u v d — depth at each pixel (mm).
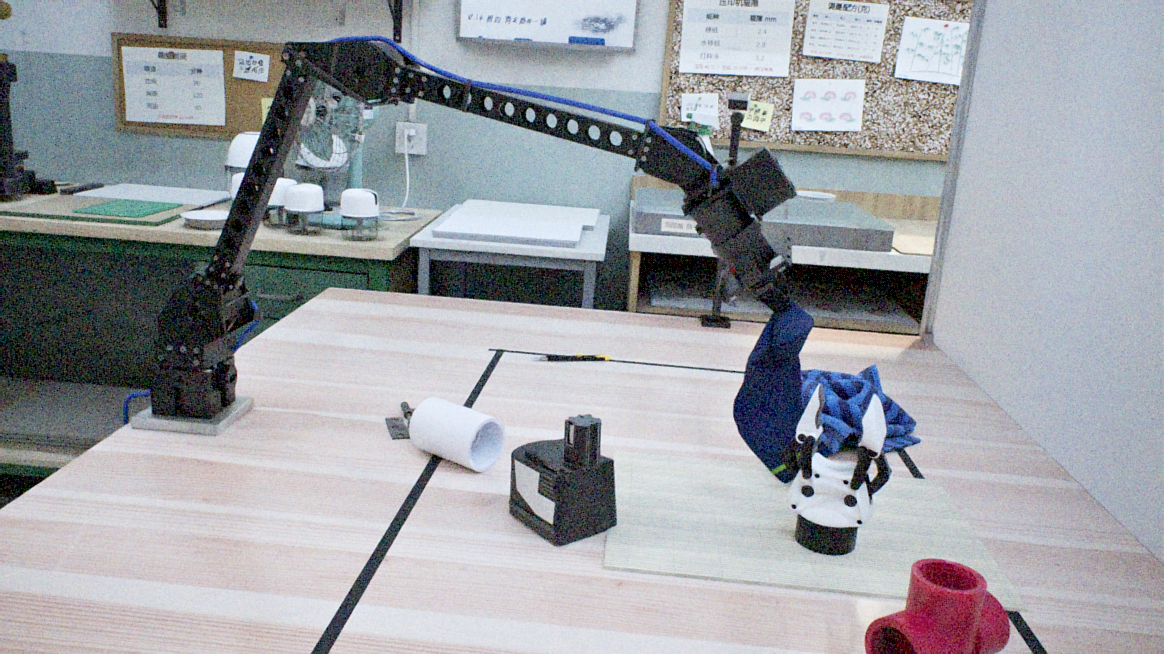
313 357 1673
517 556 1046
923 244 2311
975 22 1899
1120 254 1283
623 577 1017
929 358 1918
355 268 2300
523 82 2764
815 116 2713
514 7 2702
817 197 2640
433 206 2871
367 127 2493
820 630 943
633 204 2712
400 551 1040
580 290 2901
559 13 2697
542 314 2059
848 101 2699
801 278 2772
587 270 2273
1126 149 1291
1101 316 1321
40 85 2868
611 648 892
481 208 2685
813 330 2075
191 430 1313
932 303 2043
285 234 2327
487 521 1121
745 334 2006
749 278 1138
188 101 2839
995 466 1386
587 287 2283
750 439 1258
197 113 2843
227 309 1306
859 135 2719
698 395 1607
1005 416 1604
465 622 918
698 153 1134
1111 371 1281
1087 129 1410
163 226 2327
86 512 1080
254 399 1457
